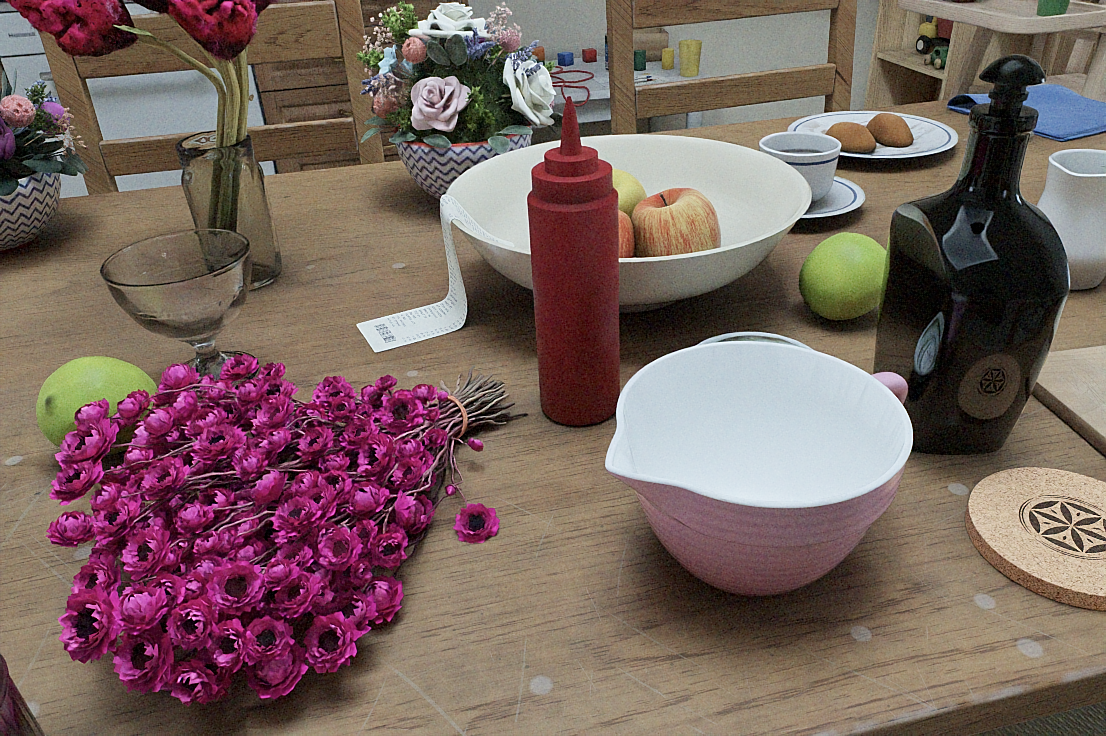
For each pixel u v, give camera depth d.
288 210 0.940
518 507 0.490
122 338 0.695
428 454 0.497
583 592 0.431
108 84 2.168
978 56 2.015
